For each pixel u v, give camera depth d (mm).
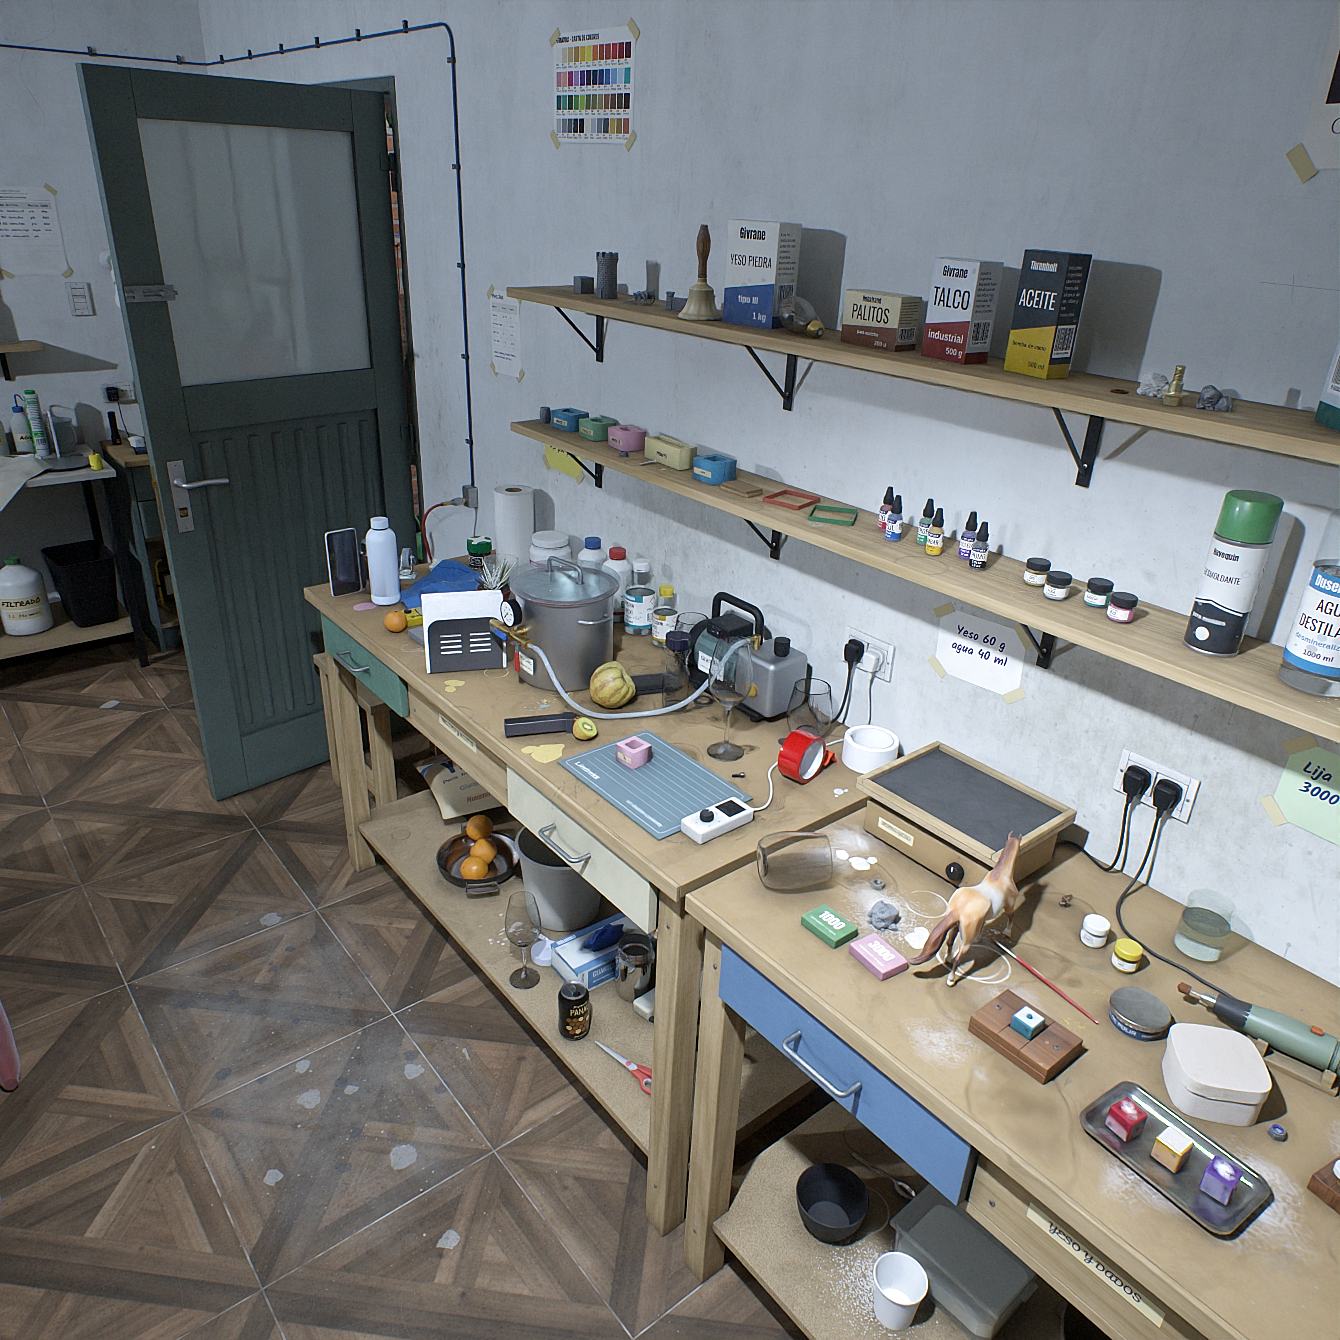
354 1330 1765
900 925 1477
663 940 1661
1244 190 1251
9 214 3637
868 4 1592
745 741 1949
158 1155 2062
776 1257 1746
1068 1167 1119
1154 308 1369
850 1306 1675
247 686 3147
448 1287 1840
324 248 2871
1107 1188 1097
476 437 2923
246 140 2635
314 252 2855
